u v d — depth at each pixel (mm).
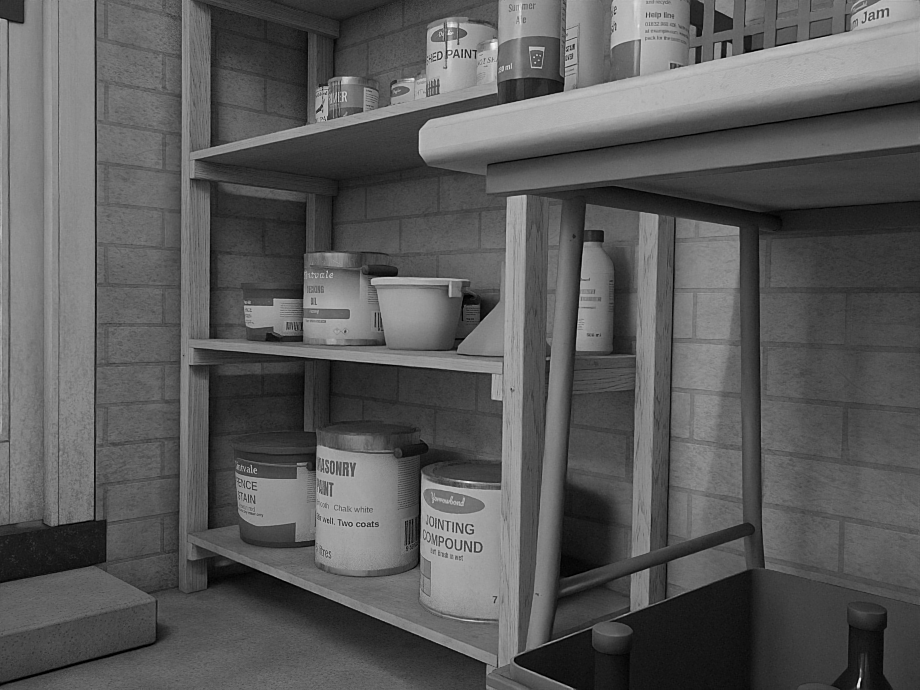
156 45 1725
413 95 1601
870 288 1150
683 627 916
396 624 1303
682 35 750
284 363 1953
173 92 1752
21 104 1605
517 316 1126
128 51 1688
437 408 1736
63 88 1612
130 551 1727
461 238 1683
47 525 1639
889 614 914
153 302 1739
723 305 1297
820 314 1196
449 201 1705
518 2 790
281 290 1667
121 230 1690
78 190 1636
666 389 1350
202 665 1413
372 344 1567
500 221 1611
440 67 1316
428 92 1340
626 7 751
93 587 1538
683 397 1347
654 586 1346
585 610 1340
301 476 1644
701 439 1326
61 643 1385
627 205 902
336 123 1391
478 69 1227
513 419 1133
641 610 865
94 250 1661
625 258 1418
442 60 1314
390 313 1420
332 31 1925
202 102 1743
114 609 1444
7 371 1602
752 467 1107
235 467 1701
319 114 1660
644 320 1337
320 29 1904
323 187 1924
